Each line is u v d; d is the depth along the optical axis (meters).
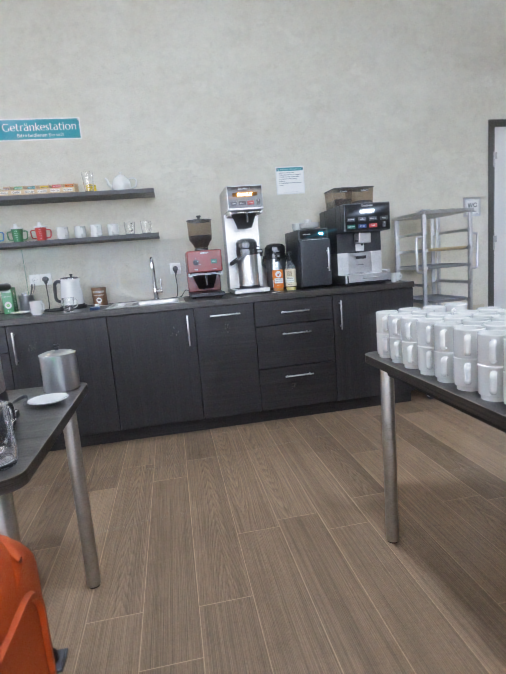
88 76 3.263
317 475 2.431
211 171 3.506
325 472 2.457
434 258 3.835
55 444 3.078
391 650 1.329
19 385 2.915
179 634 1.450
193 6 3.317
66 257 3.413
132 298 3.540
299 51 3.492
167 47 3.326
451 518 1.949
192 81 3.389
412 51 3.644
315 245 3.277
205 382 3.126
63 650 1.412
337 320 3.229
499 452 2.525
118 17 3.242
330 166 3.662
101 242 3.412
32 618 0.280
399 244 3.762
